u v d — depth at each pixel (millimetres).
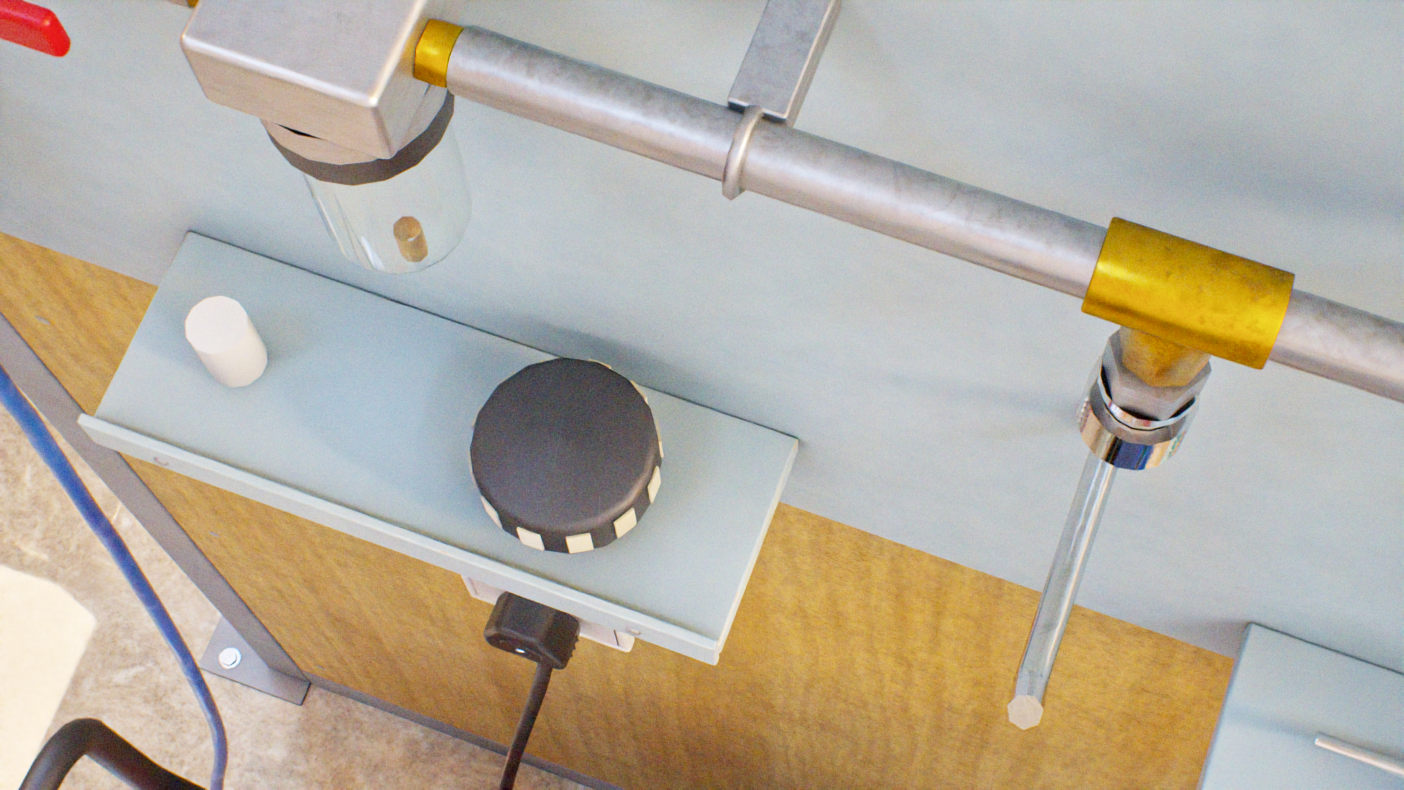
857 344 675
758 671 1206
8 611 1860
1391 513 644
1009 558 809
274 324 791
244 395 782
